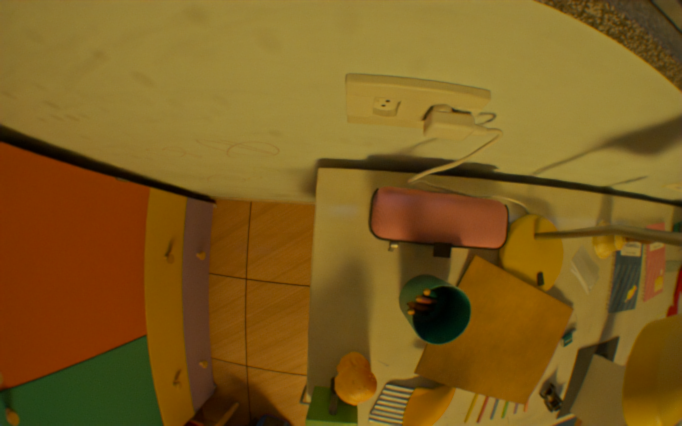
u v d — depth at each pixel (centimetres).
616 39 8.1
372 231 37.0
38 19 6.3
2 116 15.1
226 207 116.8
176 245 83.1
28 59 9.2
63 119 22.9
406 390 38.3
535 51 13.4
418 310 30.5
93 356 39.5
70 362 31.0
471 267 40.3
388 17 13.3
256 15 13.1
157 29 12.7
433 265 41.4
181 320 83.2
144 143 37.1
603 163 30.3
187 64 17.5
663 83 9.7
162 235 75.0
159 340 68.5
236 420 104.5
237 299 112.1
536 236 38.4
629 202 41.9
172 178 70.2
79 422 25.8
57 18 7.5
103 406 36.3
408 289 37.5
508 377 37.7
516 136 27.9
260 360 108.7
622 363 37.2
